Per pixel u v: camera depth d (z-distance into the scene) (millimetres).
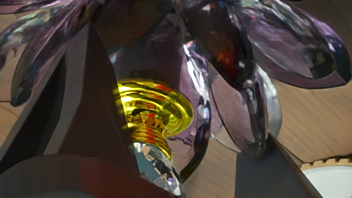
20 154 149
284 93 257
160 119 183
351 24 228
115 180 89
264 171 192
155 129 181
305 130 274
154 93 180
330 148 282
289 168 187
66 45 168
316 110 264
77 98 135
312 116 267
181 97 182
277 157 191
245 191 194
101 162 90
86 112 130
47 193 84
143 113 182
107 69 152
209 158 294
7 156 147
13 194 85
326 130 273
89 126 127
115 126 134
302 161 292
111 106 139
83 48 155
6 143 152
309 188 185
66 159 87
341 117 266
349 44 235
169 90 180
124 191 89
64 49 167
